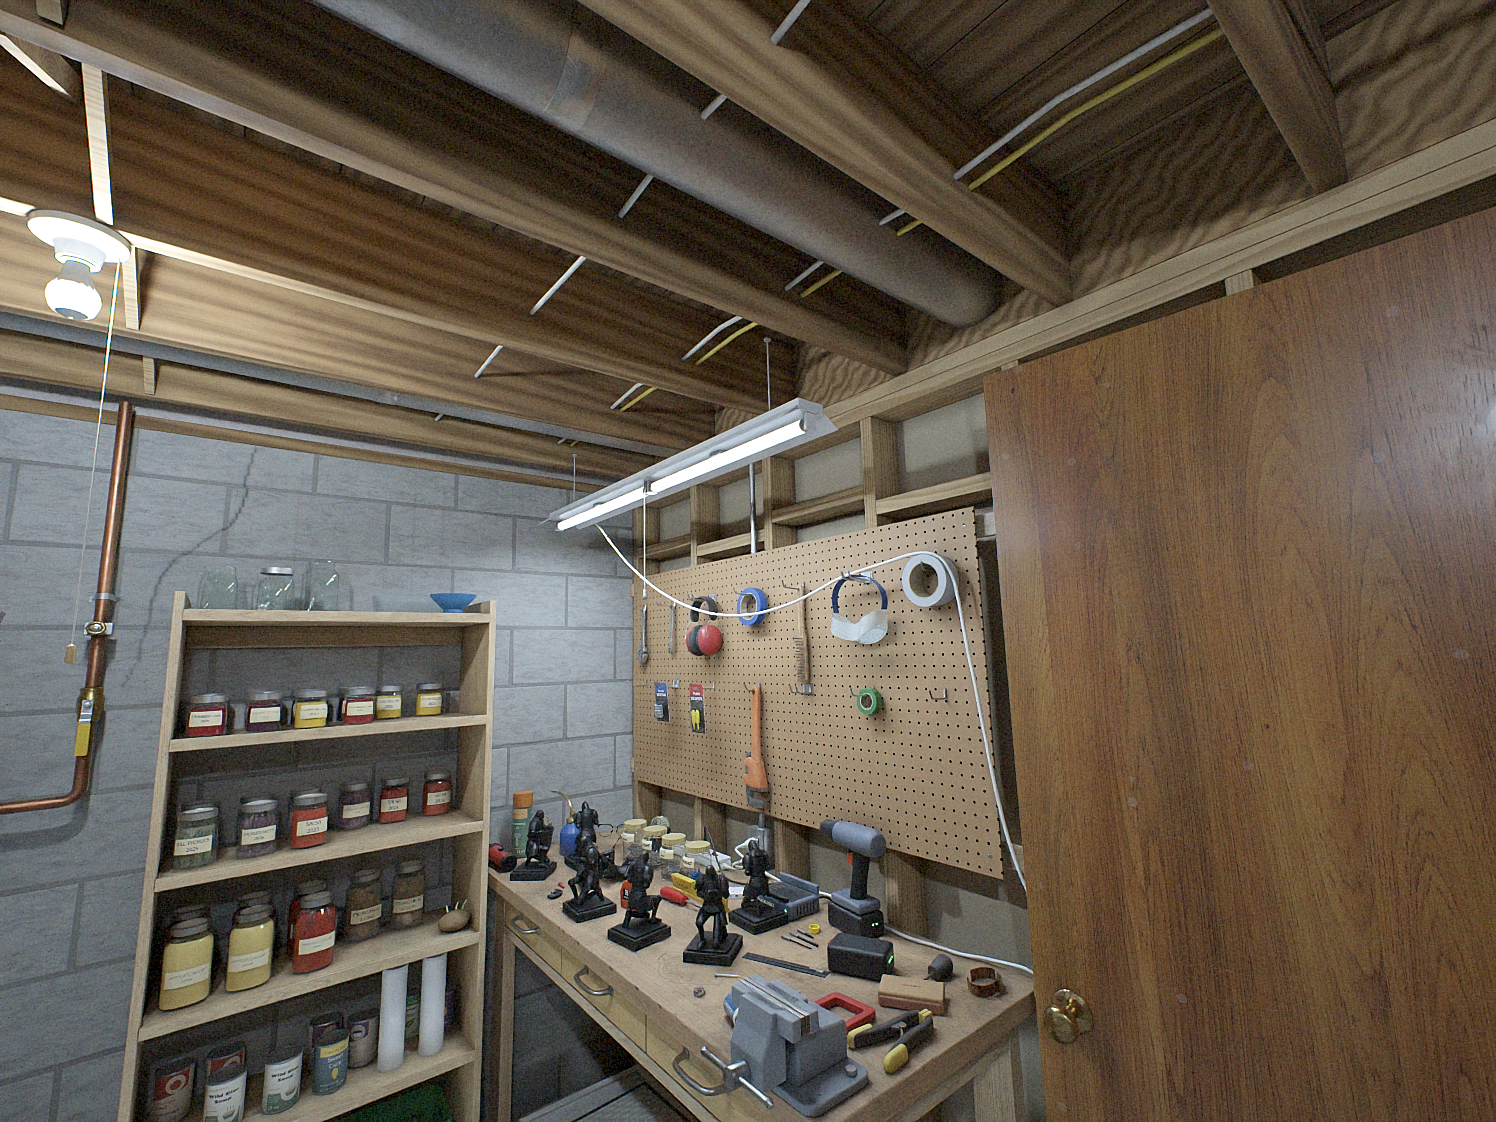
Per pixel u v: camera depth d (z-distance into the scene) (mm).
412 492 2156
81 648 1631
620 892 1675
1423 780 816
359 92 885
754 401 1825
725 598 2073
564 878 1897
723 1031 1110
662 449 2320
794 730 1782
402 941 1809
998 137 1177
